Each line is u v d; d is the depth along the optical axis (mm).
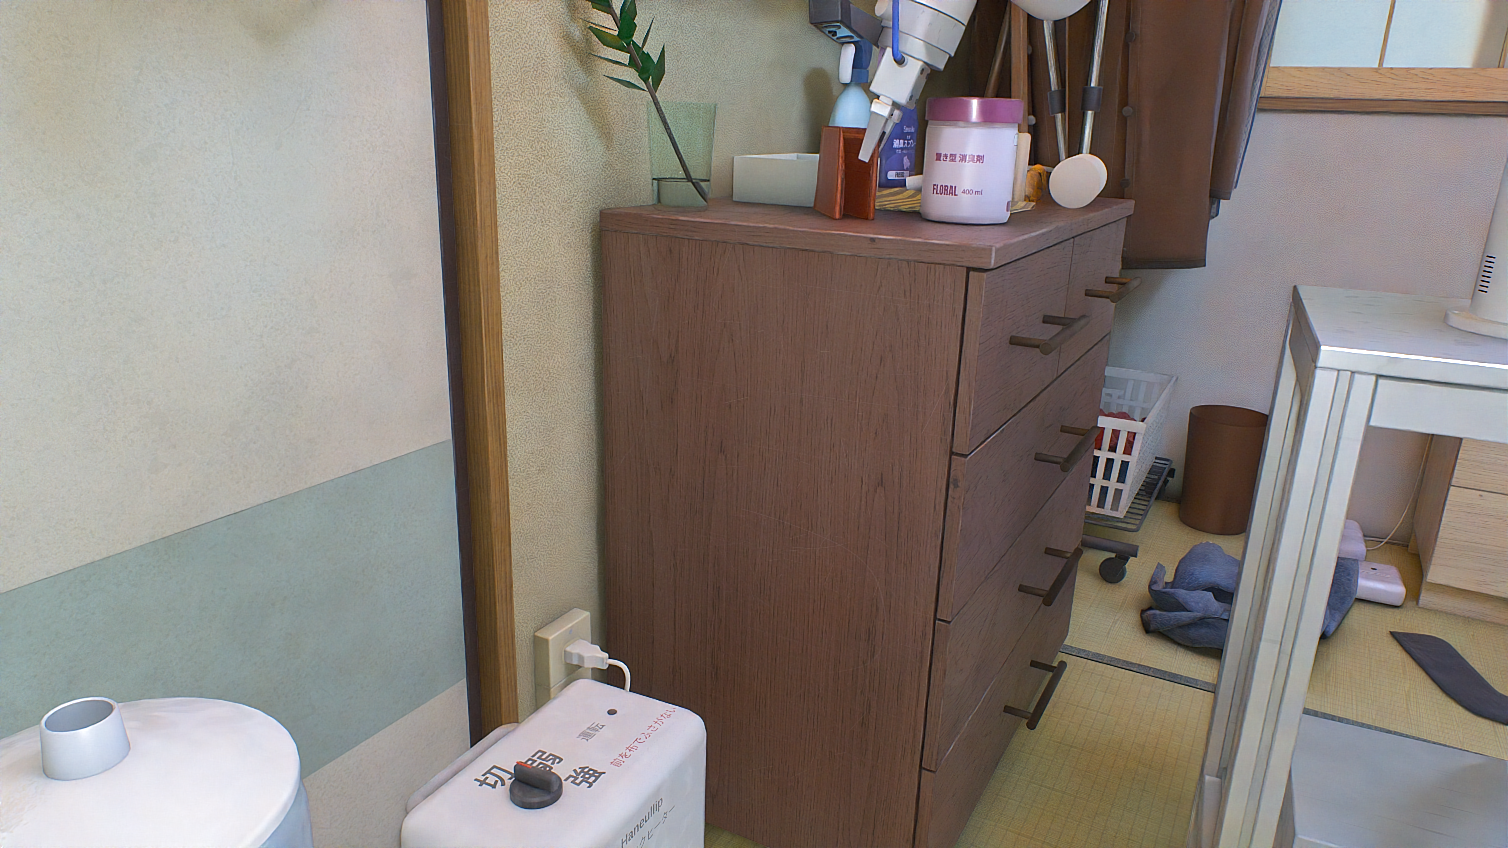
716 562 1063
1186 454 2226
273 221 740
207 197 693
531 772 731
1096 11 1709
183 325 694
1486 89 1937
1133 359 2370
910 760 1007
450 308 905
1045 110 1594
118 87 630
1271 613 789
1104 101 1791
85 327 638
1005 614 1161
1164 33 1704
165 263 675
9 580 624
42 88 594
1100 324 1381
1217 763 1138
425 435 908
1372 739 1027
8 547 621
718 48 1182
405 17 811
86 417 648
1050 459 1141
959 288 863
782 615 1039
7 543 620
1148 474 2419
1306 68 2067
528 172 938
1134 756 1415
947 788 1055
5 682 632
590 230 1032
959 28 941
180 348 694
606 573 1142
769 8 1268
